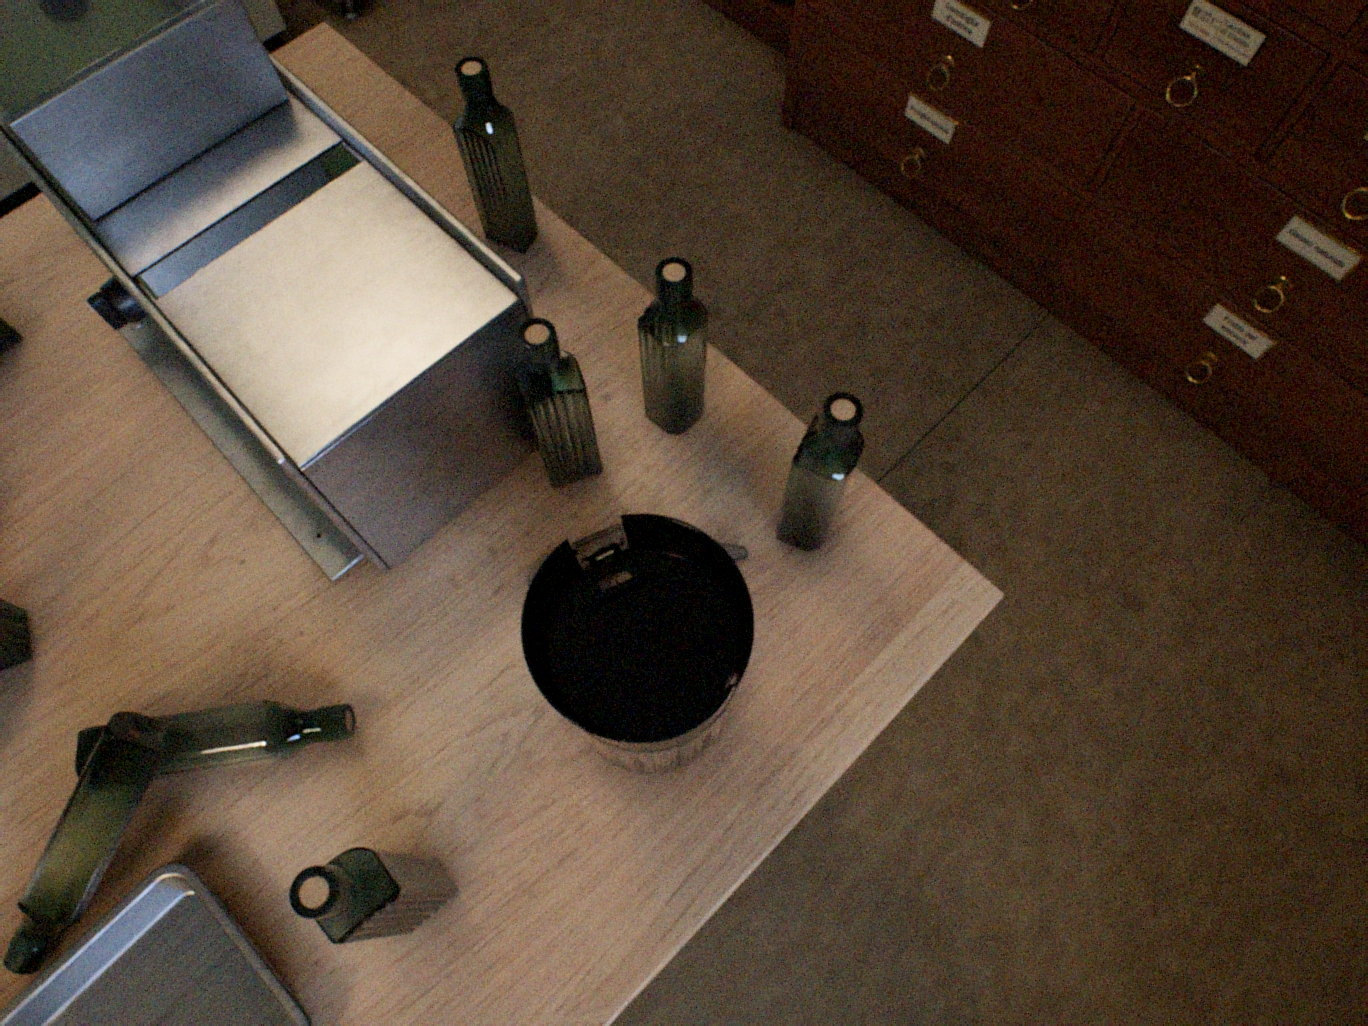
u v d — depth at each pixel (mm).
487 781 511
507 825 501
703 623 407
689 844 498
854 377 1649
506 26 2029
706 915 483
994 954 1262
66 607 552
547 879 490
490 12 2049
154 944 474
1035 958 1259
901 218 1802
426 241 479
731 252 1765
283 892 486
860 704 529
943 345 1678
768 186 1834
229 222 484
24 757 514
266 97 510
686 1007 1235
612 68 1973
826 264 1754
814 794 509
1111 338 1634
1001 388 1641
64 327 637
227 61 479
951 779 1360
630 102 1931
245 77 492
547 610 401
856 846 1321
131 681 533
